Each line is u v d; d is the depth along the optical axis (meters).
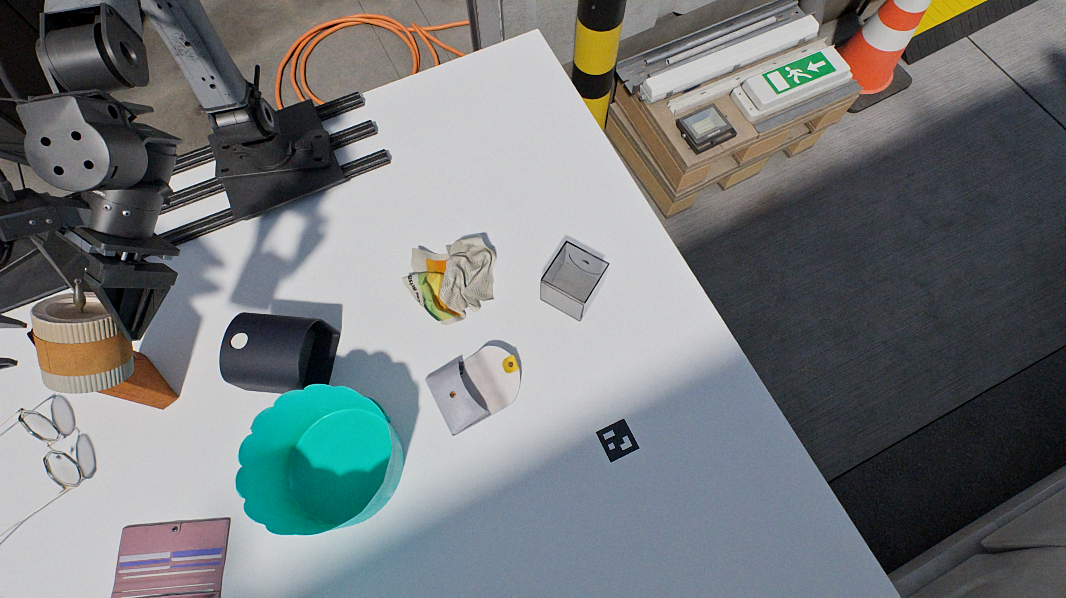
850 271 1.757
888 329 1.688
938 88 2.008
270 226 0.945
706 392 0.838
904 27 1.769
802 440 1.573
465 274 0.886
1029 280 1.741
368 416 0.827
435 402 0.836
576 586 0.746
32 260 0.896
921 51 2.046
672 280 0.904
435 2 2.180
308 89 2.016
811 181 1.876
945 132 1.941
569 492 0.788
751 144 1.626
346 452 0.807
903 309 1.711
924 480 1.533
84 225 0.523
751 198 1.855
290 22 2.147
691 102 1.638
